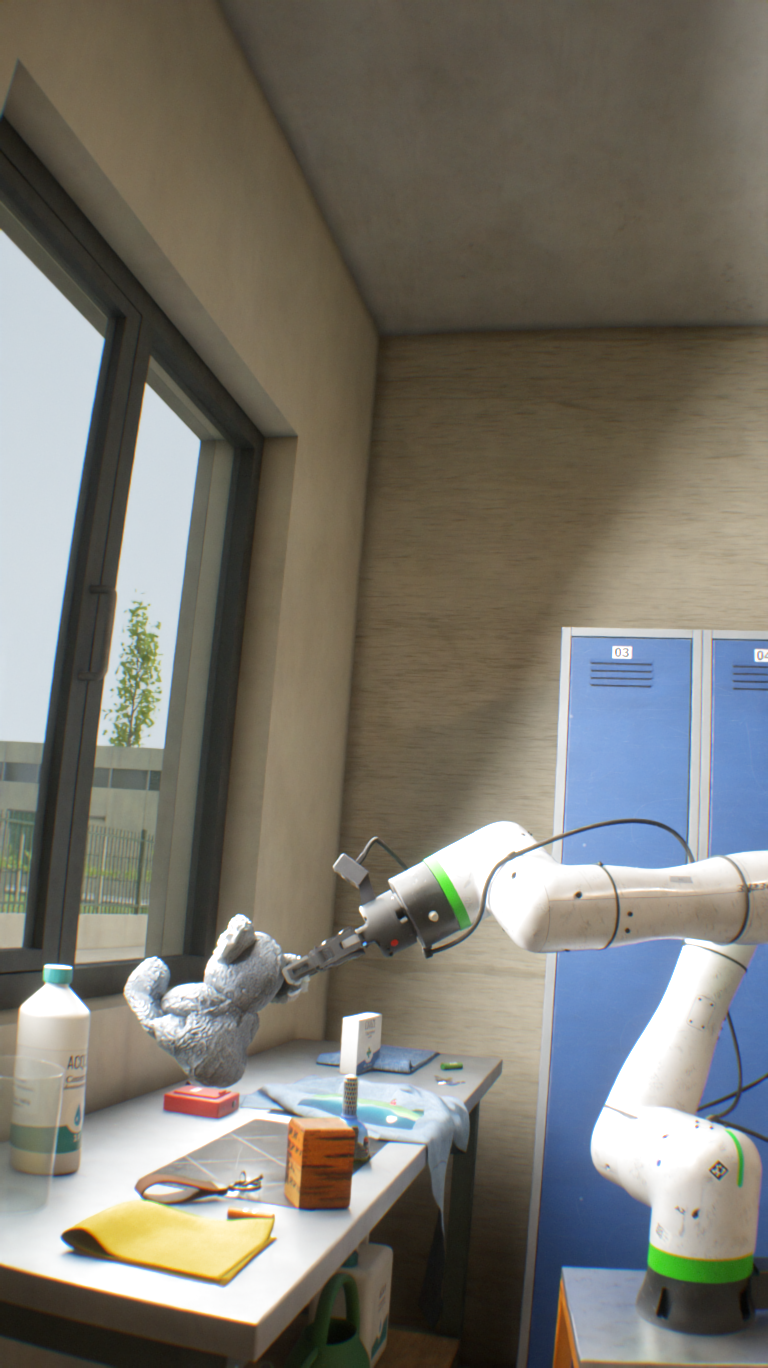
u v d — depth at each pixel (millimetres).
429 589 2827
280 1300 833
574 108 2004
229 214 1889
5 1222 943
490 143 2139
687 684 2178
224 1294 833
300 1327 2118
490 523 2825
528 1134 2492
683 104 1954
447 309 2841
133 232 1579
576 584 2738
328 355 2531
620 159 2150
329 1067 2040
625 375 2822
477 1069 2135
